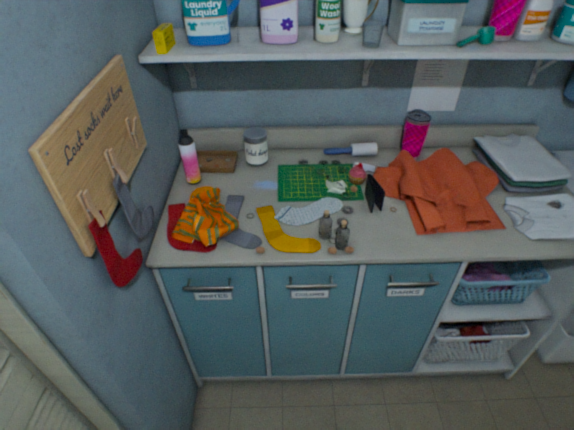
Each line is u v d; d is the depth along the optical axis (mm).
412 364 1604
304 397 1684
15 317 679
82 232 736
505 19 1096
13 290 647
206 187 1305
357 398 1678
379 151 1535
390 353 1534
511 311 1434
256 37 1172
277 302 1280
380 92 1427
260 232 1189
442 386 1713
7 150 555
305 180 1386
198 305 1284
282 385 1726
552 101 1459
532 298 1477
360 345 1485
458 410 1632
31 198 609
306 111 1475
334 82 1398
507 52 1068
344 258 1106
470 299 1432
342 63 1352
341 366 1600
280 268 1161
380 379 1742
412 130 1391
